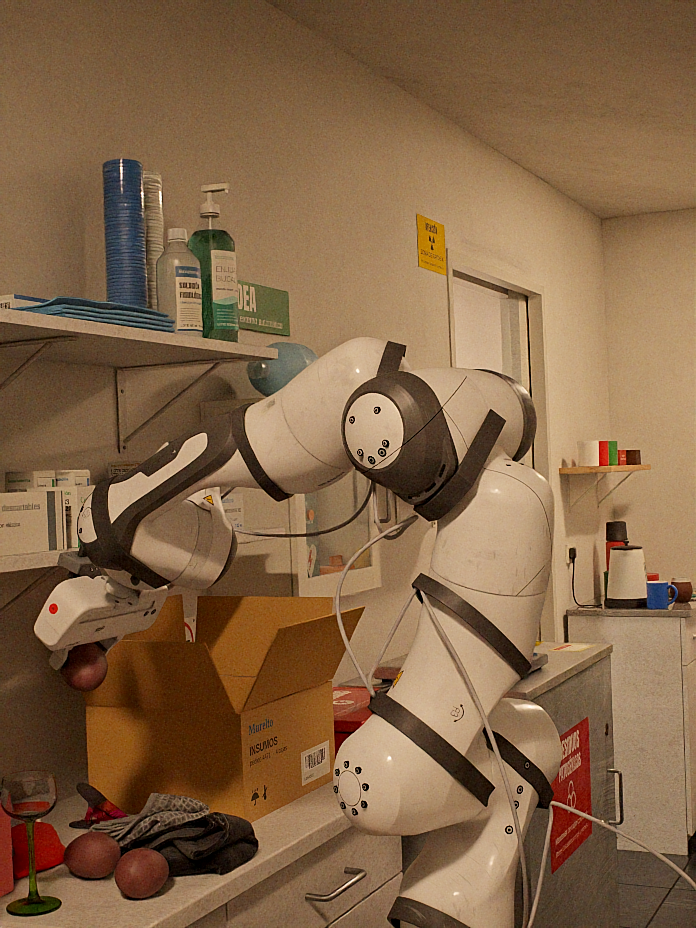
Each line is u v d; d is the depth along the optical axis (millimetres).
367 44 3112
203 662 1801
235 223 2645
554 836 2924
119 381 2250
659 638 4534
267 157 2780
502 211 4233
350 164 3166
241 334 2651
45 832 1817
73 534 1748
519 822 1204
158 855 1543
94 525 1359
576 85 3510
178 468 1309
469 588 1131
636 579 4649
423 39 3091
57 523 1694
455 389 1146
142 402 2320
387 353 1226
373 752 1134
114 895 1549
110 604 1507
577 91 3567
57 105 2125
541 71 3375
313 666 2006
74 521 1747
